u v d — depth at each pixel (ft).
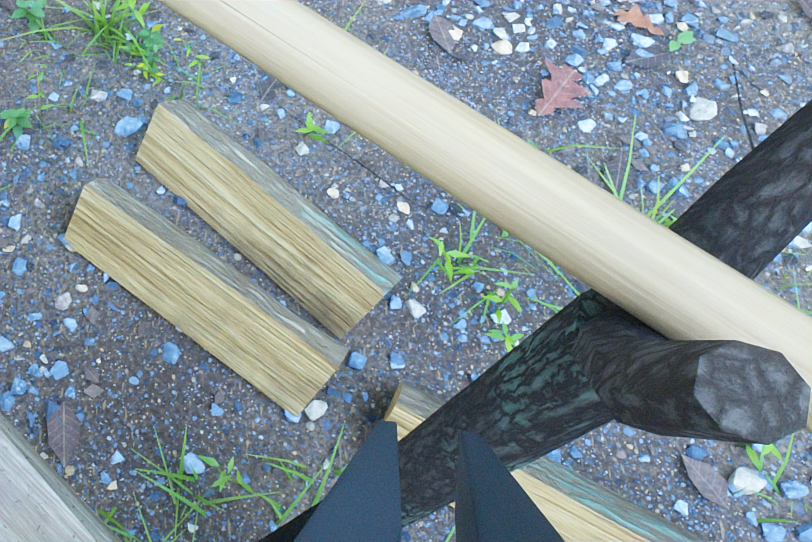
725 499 3.379
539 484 3.172
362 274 3.586
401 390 3.403
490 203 0.832
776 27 4.637
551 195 0.806
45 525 1.478
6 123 4.238
